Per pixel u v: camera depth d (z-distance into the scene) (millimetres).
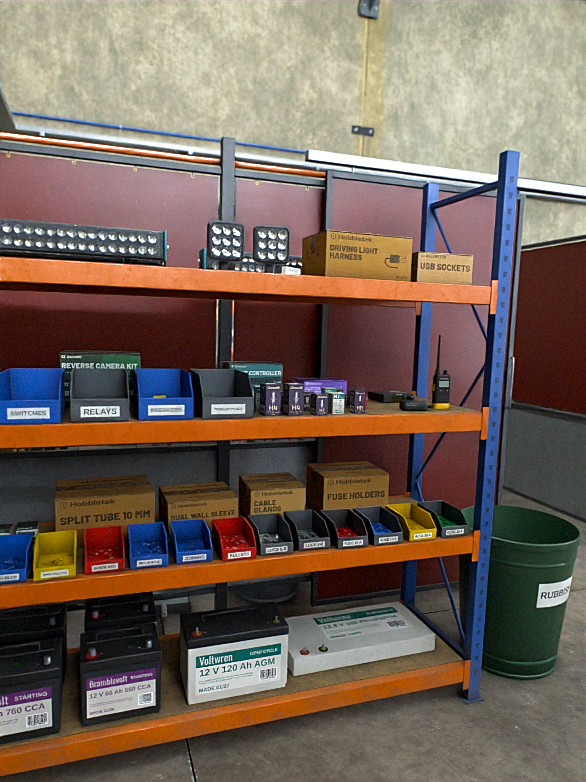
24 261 1410
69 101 5977
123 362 1774
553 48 7782
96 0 5940
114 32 6031
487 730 1899
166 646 2088
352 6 6816
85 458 2258
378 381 2576
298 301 2138
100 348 2224
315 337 2507
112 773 1672
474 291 1838
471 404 2754
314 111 6827
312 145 6872
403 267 1796
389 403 2088
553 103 7892
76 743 1604
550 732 1899
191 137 6387
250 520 1843
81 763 1706
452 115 7420
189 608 2617
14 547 1656
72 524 1750
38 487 2215
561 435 3757
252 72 6539
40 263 1422
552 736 1880
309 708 1836
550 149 7971
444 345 2663
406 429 1821
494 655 2200
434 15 7166
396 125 7187
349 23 6830
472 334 2705
